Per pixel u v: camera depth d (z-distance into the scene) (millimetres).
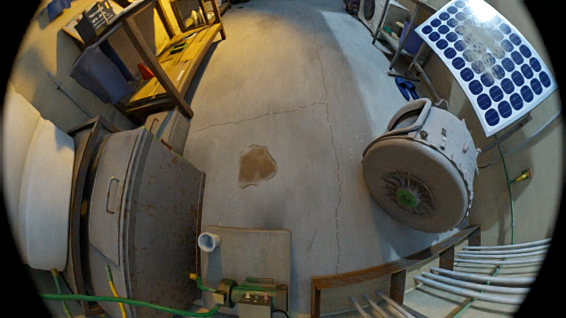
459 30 368
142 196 369
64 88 262
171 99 831
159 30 1062
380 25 1146
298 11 1773
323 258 654
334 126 943
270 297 388
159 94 821
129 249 261
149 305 197
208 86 1132
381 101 1027
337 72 1149
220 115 1004
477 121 572
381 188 635
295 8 1842
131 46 780
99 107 610
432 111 429
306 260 655
